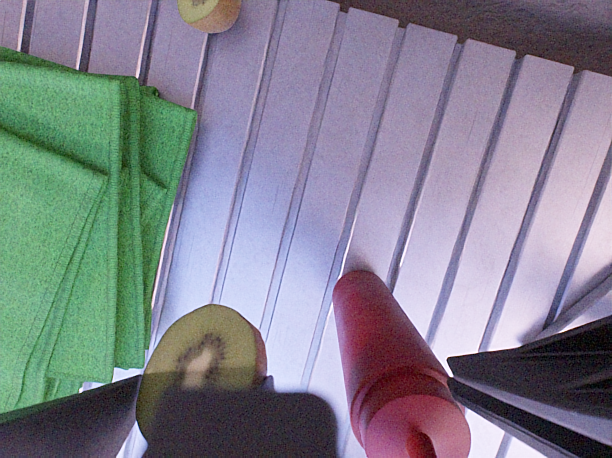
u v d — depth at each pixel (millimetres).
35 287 249
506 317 311
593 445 101
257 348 128
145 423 126
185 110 265
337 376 321
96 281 256
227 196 300
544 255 303
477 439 328
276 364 320
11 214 240
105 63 286
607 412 90
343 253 317
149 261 286
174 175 275
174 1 279
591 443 102
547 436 104
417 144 292
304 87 286
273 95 288
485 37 376
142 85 299
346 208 300
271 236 304
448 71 295
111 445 118
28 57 261
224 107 289
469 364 127
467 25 362
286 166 295
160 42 283
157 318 328
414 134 291
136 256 269
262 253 306
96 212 245
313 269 307
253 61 284
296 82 286
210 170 297
